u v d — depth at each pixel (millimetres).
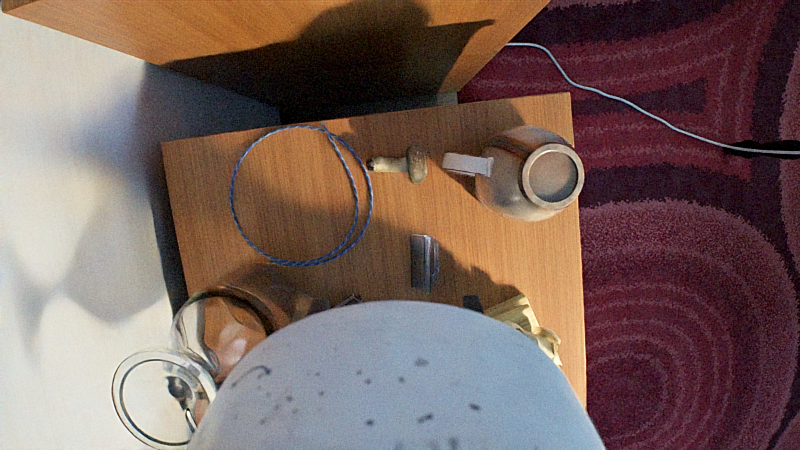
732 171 1123
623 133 1103
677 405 1218
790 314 1189
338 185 433
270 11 355
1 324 243
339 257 443
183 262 440
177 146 424
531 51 1070
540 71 1077
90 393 317
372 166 414
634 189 1124
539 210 338
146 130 451
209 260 440
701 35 1071
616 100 1091
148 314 416
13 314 255
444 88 971
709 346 1194
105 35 339
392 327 74
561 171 331
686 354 1195
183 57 450
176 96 526
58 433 274
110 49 394
